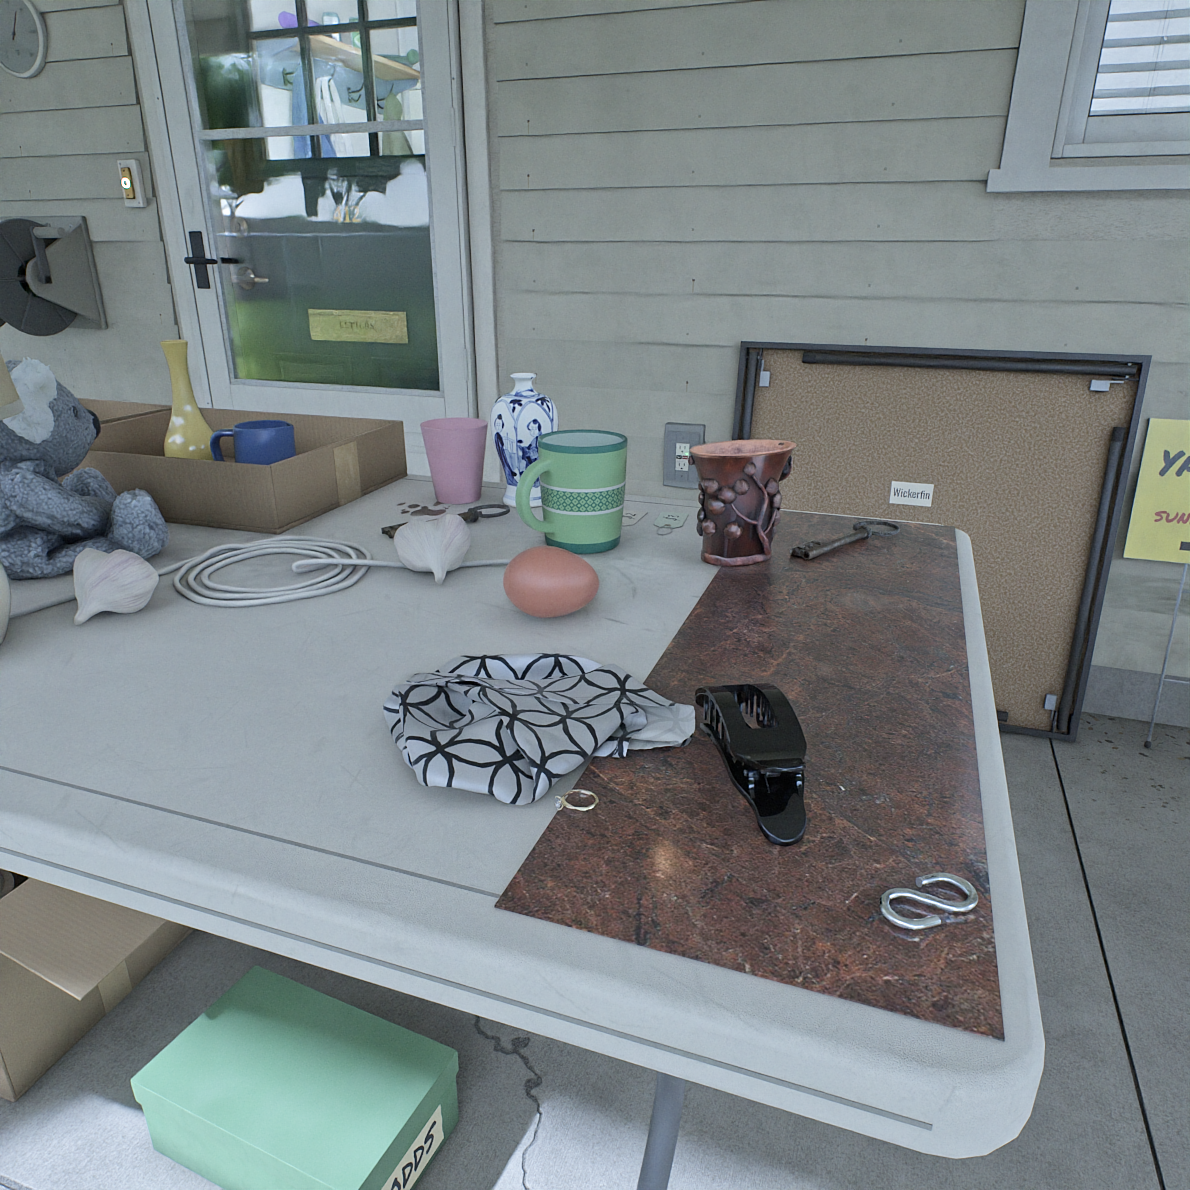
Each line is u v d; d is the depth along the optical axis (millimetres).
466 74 2024
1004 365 1836
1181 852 1590
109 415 1293
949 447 1924
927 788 485
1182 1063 1174
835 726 548
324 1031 1074
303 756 516
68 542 818
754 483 801
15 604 736
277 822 456
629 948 374
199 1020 1088
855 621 705
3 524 765
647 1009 351
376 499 1056
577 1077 1150
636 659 641
